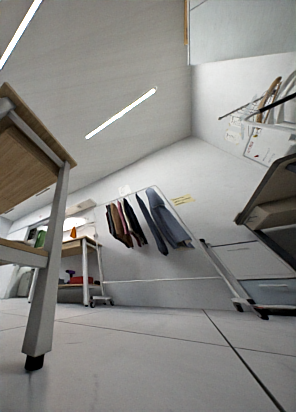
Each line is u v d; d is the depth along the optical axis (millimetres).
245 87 1139
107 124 2097
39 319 234
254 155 1345
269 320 601
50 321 246
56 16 1282
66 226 2692
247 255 911
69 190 3441
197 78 1553
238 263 914
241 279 867
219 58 772
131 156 2583
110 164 2744
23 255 267
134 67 1568
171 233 1092
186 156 2012
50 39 1398
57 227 386
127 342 318
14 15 1279
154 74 1617
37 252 298
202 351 270
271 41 551
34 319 240
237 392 157
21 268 4390
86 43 1420
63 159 694
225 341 329
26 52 1475
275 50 553
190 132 2195
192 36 861
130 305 1343
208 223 1360
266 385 170
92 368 206
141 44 1424
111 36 1380
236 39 656
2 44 1428
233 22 635
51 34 1371
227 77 1236
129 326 475
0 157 579
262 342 323
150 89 1736
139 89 1737
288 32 500
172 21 1303
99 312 829
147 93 1751
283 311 853
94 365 215
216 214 1364
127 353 259
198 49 866
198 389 162
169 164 2116
